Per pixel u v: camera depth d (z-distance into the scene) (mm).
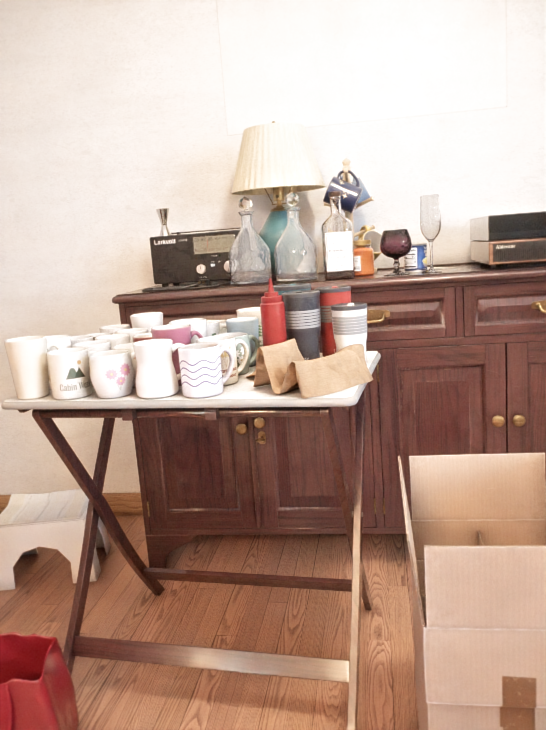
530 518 1312
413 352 1877
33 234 2437
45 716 1283
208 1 2192
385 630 1713
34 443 2603
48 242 2435
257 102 2231
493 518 1323
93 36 2268
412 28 2118
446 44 2113
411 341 1872
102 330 1753
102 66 2283
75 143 2349
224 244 2073
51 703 1299
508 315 1824
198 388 1283
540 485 1303
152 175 2331
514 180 2162
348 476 1984
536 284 1794
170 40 2234
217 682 1558
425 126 2169
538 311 1808
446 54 2118
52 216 2413
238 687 1535
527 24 2068
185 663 1477
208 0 2191
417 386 1896
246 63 2212
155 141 2306
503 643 966
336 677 1389
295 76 2198
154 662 1494
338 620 1774
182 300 1946
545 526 1311
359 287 1848
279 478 2019
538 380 1846
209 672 1597
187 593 1972
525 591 941
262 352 1305
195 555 2212
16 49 2315
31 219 2427
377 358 1592
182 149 2298
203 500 2065
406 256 1968
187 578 1853
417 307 1856
